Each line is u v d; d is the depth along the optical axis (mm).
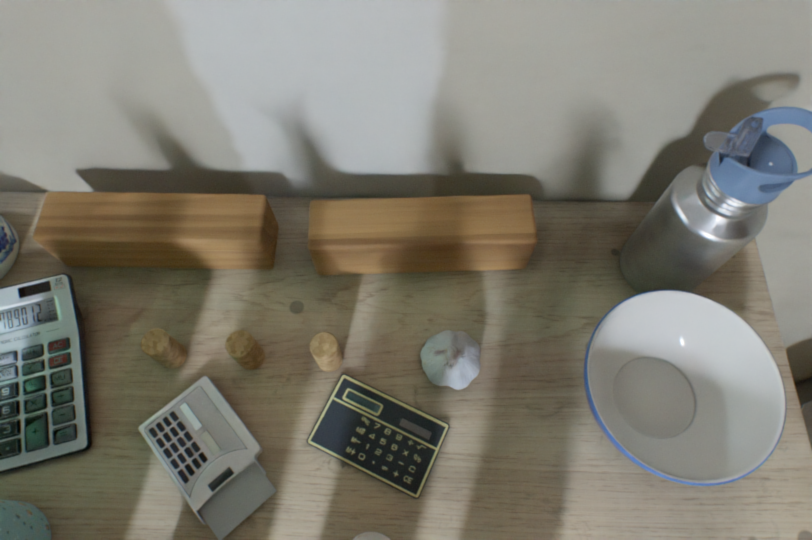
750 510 460
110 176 564
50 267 551
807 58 407
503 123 479
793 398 498
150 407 495
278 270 550
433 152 517
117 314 531
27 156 536
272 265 544
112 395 500
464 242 495
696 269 467
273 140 506
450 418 491
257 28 392
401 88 443
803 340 989
